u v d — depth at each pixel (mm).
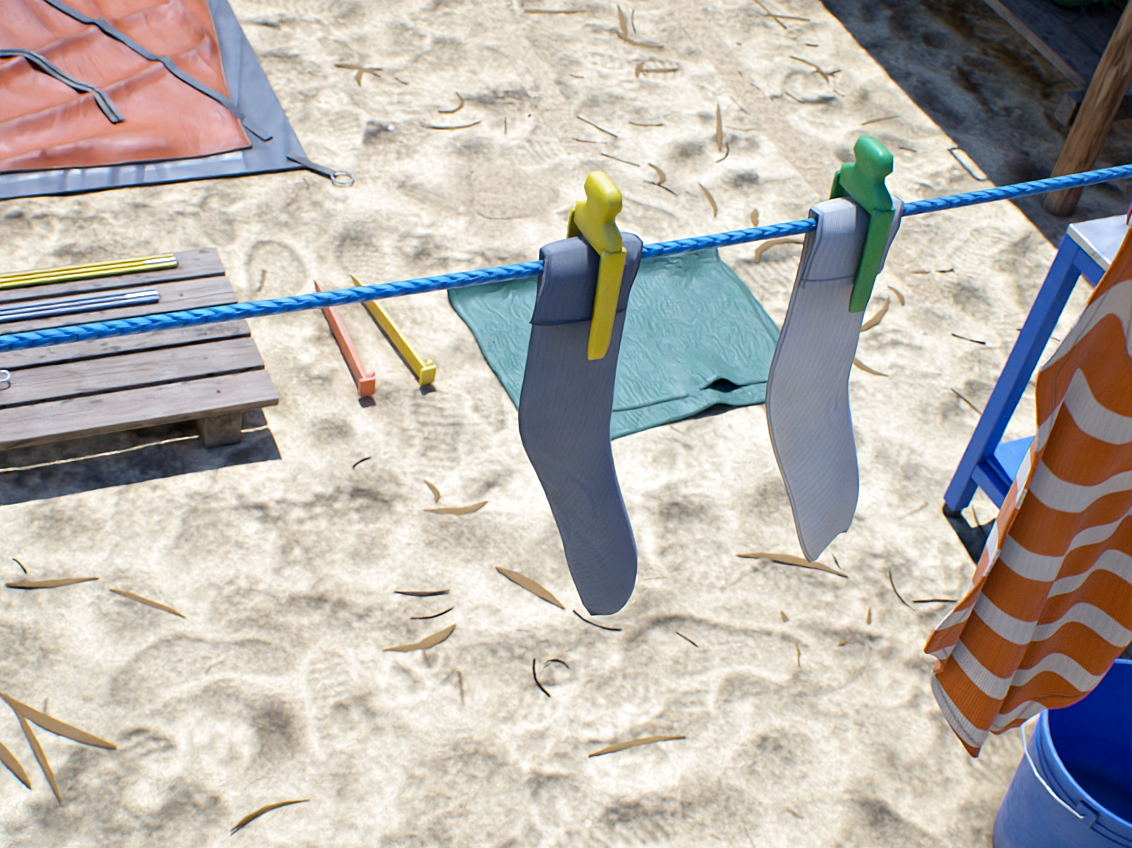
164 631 2360
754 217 3346
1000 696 1218
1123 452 1095
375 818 2188
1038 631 1237
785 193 3435
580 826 2228
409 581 2502
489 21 3755
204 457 2621
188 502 2546
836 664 2509
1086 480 1105
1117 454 1092
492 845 2185
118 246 2971
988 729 1245
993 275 3332
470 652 2422
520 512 2643
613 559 917
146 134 3174
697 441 2829
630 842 2222
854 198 810
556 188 3309
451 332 2940
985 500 2832
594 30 3806
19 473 2541
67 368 2592
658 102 3615
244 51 3496
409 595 2482
